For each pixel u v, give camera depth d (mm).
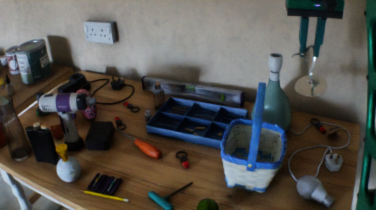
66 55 1578
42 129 937
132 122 1167
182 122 1122
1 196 1842
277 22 1075
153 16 1265
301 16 715
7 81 1331
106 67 1500
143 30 1317
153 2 1234
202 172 945
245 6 1095
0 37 1771
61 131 1108
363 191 315
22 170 964
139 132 1117
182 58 1306
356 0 917
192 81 1339
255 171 807
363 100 1067
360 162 1184
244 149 979
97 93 1351
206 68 1282
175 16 1226
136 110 1230
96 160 1004
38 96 1195
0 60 1658
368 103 304
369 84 299
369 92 300
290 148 1009
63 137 1108
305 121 1122
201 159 992
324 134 1055
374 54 290
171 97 1233
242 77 1236
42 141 948
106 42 1382
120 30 1364
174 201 857
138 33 1334
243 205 833
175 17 1228
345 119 1133
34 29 1594
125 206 846
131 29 1338
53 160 975
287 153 991
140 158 1007
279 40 1104
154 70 1392
